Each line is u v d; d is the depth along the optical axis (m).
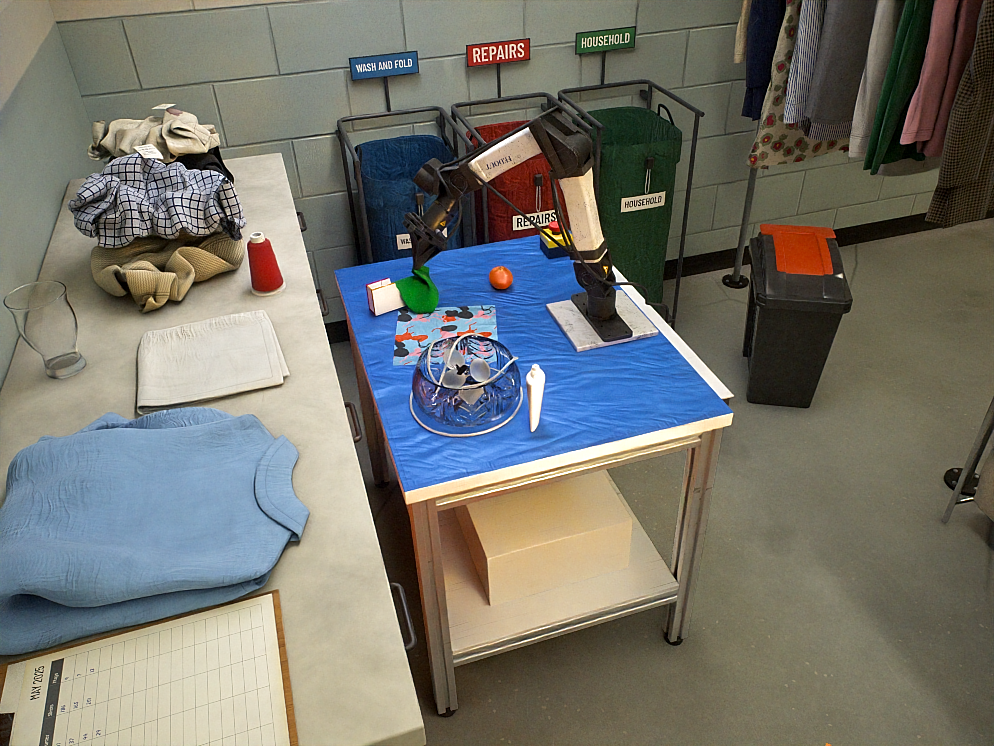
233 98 2.503
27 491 1.023
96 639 0.899
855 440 2.552
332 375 1.300
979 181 1.982
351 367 2.962
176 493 1.064
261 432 1.158
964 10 1.874
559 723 1.809
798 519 2.287
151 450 1.108
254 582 0.937
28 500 1.005
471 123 2.777
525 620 1.756
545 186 2.541
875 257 3.520
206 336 1.390
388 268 2.049
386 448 2.588
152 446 1.111
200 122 2.513
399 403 1.591
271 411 1.229
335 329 3.063
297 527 1.011
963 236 3.653
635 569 1.861
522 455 1.456
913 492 2.360
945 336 3.009
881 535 2.230
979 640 1.953
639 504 2.352
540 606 1.785
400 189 2.394
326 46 2.500
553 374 1.655
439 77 2.657
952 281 3.333
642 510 2.332
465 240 3.024
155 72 2.399
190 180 1.539
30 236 1.624
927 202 3.623
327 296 2.980
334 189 2.761
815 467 2.457
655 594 1.813
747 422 2.639
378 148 2.665
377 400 1.602
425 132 2.746
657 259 2.843
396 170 2.725
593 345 1.719
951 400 2.701
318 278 2.929
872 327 3.073
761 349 2.566
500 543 1.729
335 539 1.012
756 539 2.231
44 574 0.872
